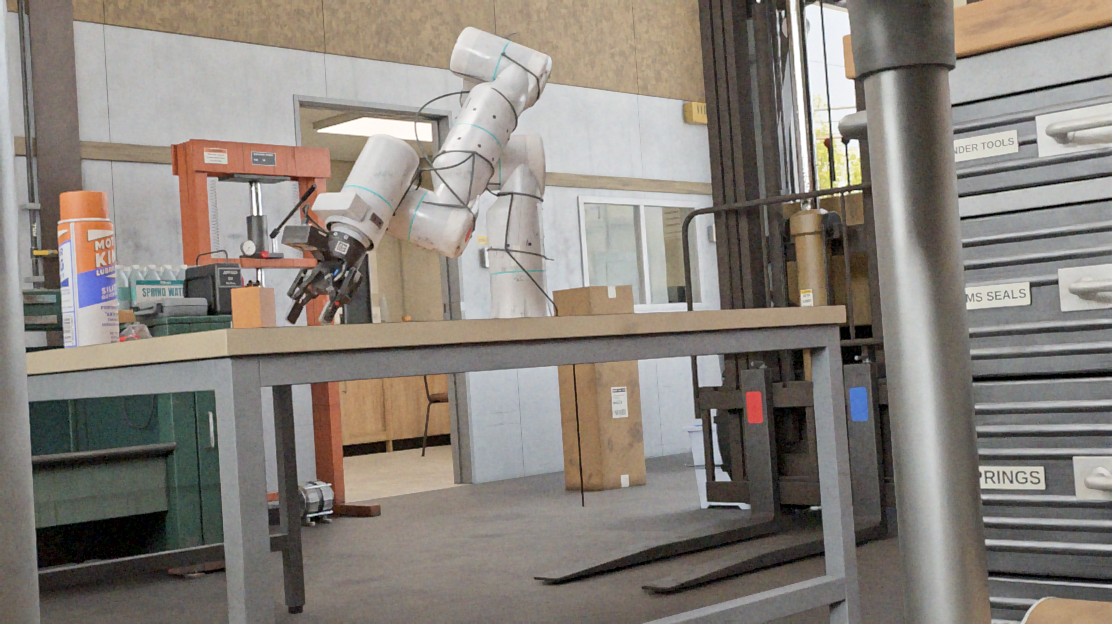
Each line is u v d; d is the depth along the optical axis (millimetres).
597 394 6898
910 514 682
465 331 1982
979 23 1286
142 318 4947
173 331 4802
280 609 3989
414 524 5943
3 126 353
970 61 1306
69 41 6221
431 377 11655
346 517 6425
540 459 8141
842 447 2596
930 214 677
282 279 6965
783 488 4866
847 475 2600
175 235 6559
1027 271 1273
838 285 5353
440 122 7869
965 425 677
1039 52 1259
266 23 6993
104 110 6349
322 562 4932
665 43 9212
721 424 5334
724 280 5129
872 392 4565
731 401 5013
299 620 3787
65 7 6219
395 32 7582
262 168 6398
